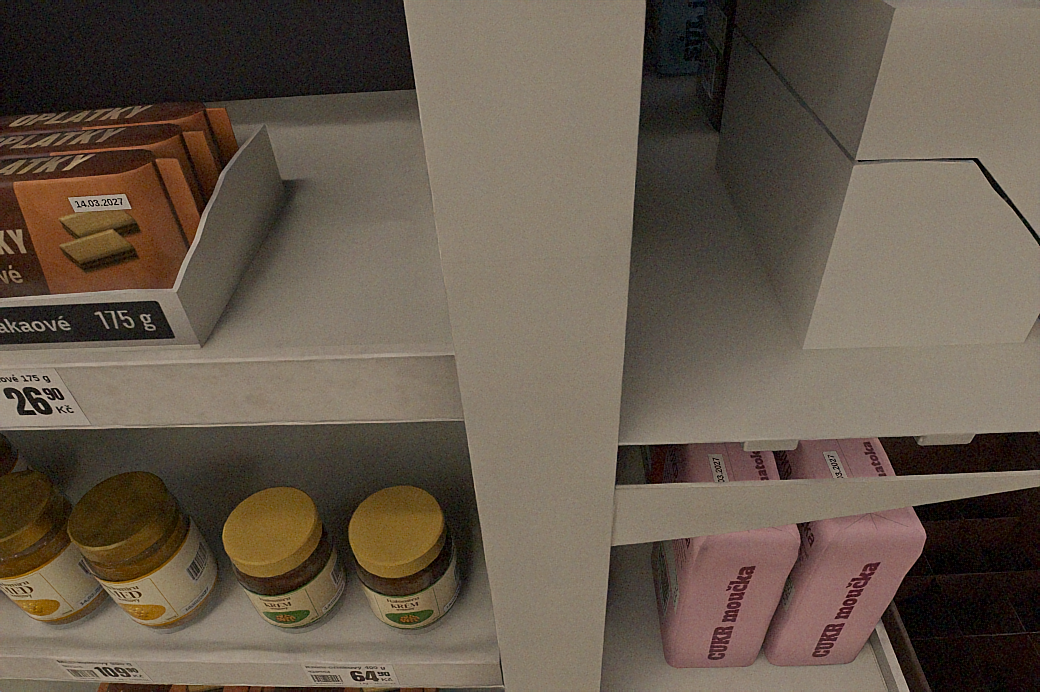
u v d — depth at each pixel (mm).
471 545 583
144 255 338
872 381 287
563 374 243
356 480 644
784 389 287
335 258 385
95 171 312
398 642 518
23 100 604
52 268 344
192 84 597
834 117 262
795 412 276
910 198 255
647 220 401
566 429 262
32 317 316
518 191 196
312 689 648
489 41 169
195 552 513
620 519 302
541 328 229
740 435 268
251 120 563
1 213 322
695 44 571
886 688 471
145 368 303
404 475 646
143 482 496
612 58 171
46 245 334
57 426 329
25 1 548
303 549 475
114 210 321
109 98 604
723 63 457
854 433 266
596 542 311
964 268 276
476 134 185
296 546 470
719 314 328
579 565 324
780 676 483
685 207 410
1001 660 739
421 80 175
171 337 323
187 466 667
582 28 167
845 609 430
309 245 398
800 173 300
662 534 309
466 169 192
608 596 540
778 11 317
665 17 558
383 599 483
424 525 480
